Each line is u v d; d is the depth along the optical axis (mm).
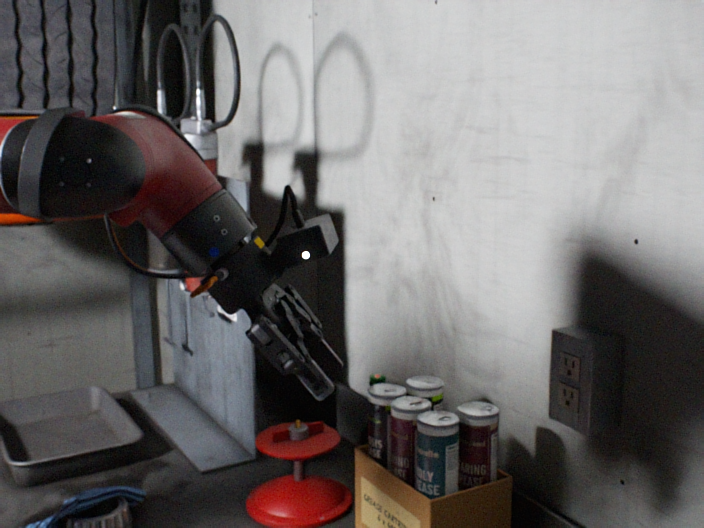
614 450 1057
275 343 818
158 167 779
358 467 1210
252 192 1971
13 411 1691
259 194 1937
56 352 2838
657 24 932
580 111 1046
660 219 957
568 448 1130
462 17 1227
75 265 2821
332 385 854
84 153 700
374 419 1174
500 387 1242
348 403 1596
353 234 1576
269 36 1800
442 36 1273
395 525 1134
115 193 717
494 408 1111
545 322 1143
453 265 1312
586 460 1102
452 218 1301
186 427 1664
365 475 1194
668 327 964
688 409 952
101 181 707
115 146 710
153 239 1683
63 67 1711
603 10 997
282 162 1811
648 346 992
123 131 736
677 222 937
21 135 695
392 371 1506
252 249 847
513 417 1224
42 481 1436
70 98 1757
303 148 1717
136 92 2555
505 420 1241
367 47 1462
